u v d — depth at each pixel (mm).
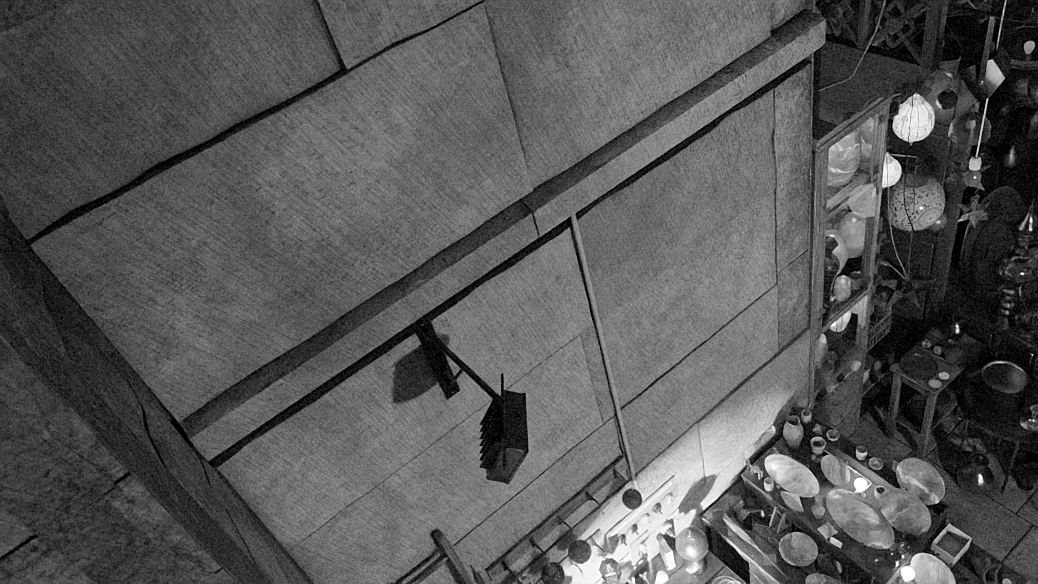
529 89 2410
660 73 2725
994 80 2701
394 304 2394
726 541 4326
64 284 1837
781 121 3292
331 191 2149
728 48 2884
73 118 1695
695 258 3353
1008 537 4821
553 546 3674
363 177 2198
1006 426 4632
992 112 5478
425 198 2361
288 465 2487
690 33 2733
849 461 4325
